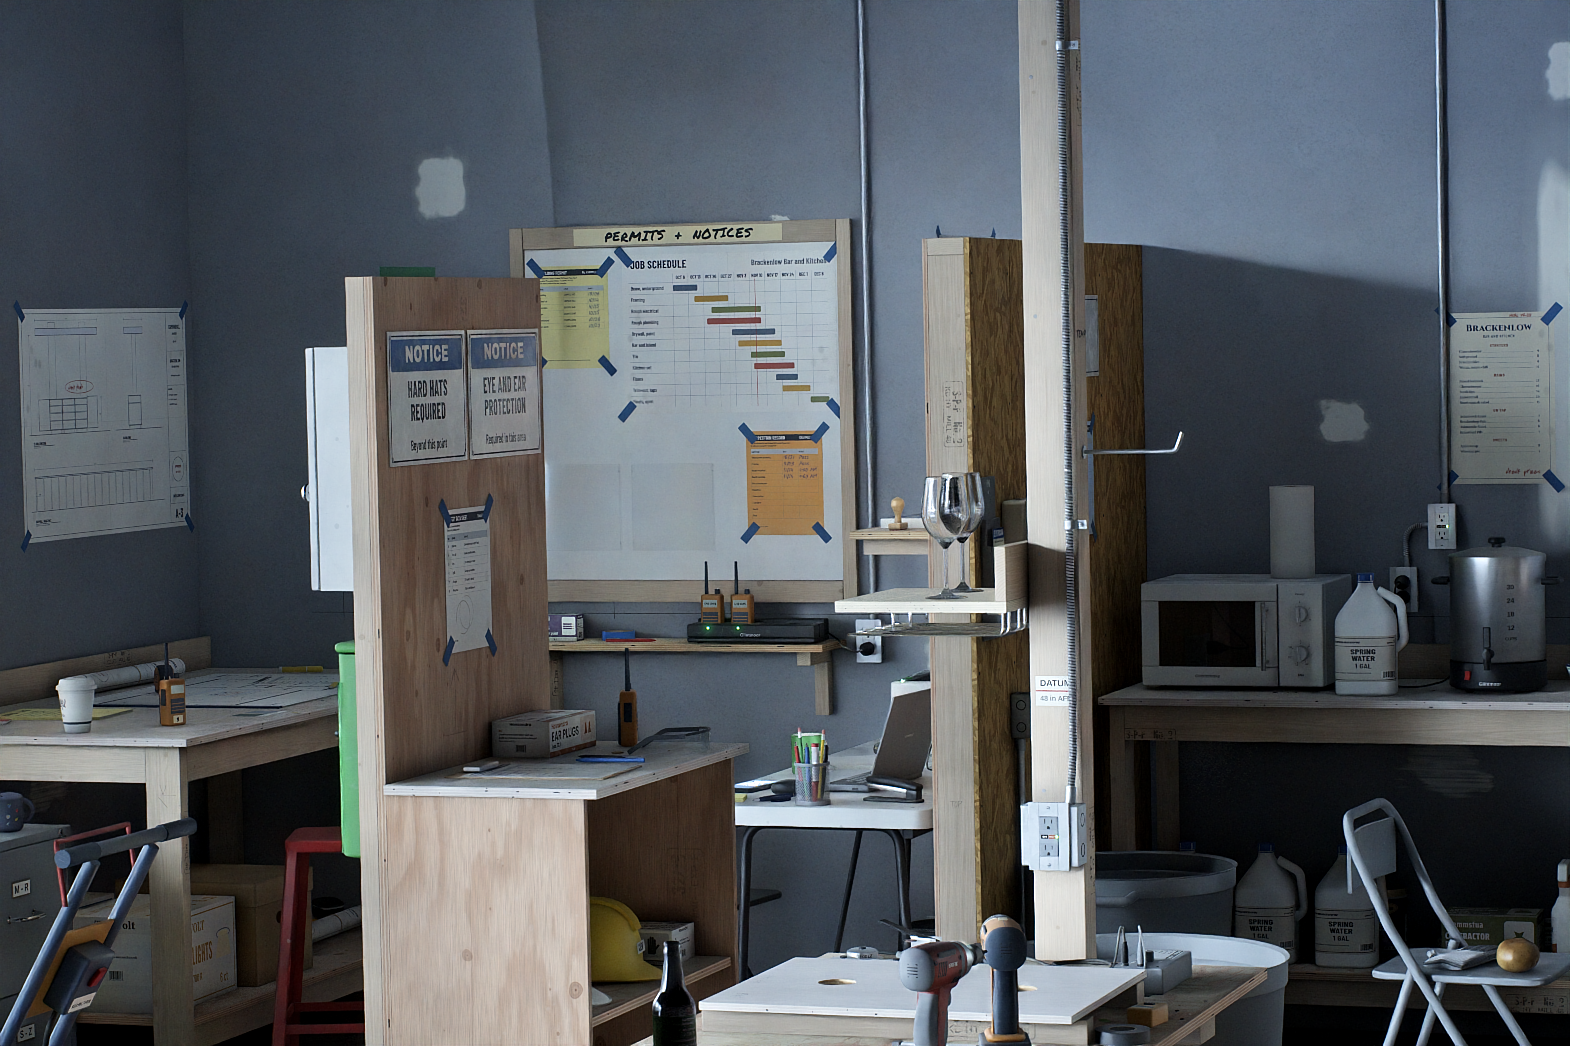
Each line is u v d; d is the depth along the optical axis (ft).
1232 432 34.501
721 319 35.921
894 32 35.307
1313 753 34.416
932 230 35.288
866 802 30.846
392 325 25.177
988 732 30.350
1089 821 22.675
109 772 31.457
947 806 30.208
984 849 30.243
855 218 35.516
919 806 30.522
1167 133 34.549
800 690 35.920
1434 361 33.897
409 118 36.877
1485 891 33.993
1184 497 34.670
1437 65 33.684
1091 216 34.809
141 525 36.795
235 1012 32.255
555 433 36.511
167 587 37.264
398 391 25.238
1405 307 33.954
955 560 30.085
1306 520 33.521
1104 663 33.472
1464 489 33.871
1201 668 33.284
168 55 37.317
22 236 34.841
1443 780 34.059
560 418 36.487
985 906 30.262
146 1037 35.319
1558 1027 33.850
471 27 36.627
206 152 37.576
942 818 30.226
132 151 36.671
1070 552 22.419
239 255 37.520
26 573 34.885
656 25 36.036
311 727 33.400
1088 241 34.830
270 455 37.524
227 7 37.425
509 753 26.491
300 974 32.642
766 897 32.573
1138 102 34.619
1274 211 34.279
